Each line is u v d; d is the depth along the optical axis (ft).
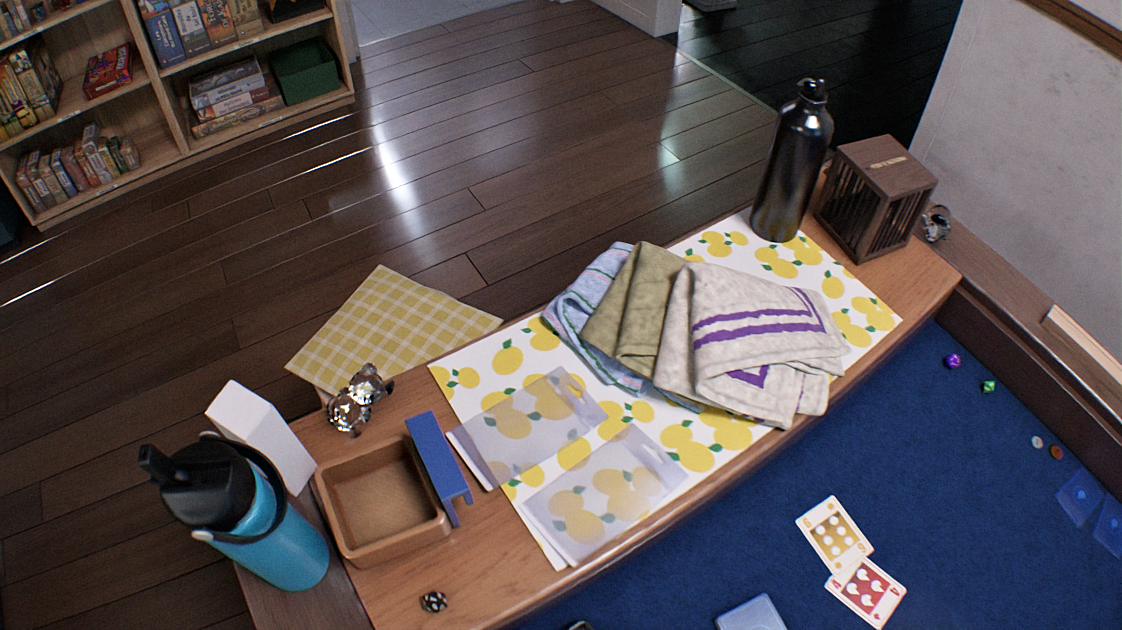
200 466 1.224
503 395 2.126
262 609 1.546
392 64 8.969
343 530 1.657
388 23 10.089
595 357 2.181
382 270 3.845
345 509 1.790
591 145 7.326
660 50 9.102
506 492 1.860
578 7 10.307
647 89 8.251
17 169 6.134
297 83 7.609
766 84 8.390
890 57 9.224
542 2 10.494
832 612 1.739
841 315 2.320
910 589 1.749
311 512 1.802
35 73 5.433
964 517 1.916
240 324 5.460
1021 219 5.031
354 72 8.854
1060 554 1.700
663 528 1.855
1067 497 1.871
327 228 6.395
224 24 6.534
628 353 2.058
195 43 6.474
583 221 6.379
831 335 2.200
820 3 10.791
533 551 1.722
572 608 1.842
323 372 3.254
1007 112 4.793
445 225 6.383
